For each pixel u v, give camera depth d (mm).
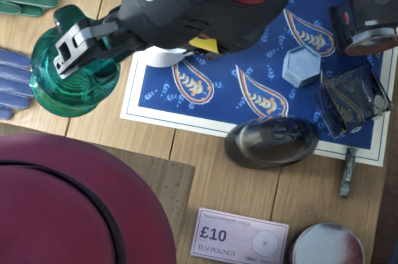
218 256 954
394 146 1783
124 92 1001
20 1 1015
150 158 731
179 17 493
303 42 1018
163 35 548
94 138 988
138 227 560
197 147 987
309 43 1018
